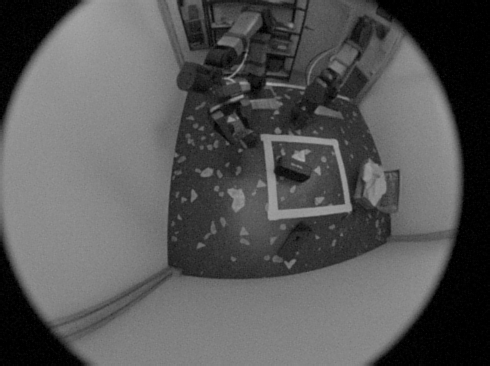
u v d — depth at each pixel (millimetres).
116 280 186
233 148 546
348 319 101
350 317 103
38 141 55
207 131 577
